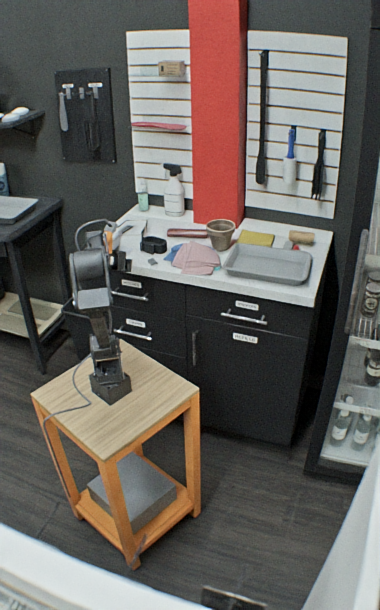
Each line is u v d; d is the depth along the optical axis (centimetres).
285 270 175.8
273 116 183.7
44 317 273.5
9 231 214.2
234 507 193.0
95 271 106.2
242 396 201.6
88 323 252.5
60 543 177.3
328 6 152.9
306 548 173.8
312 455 188.0
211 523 186.6
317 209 198.5
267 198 204.4
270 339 180.2
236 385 199.4
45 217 240.2
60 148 230.2
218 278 172.7
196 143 191.7
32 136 231.6
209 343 192.3
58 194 246.2
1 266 293.2
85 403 142.8
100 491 172.8
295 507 191.2
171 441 225.0
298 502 193.2
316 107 175.2
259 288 167.0
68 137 222.8
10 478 204.3
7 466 210.1
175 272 176.8
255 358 187.8
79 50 197.4
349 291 143.4
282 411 198.1
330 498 193.6
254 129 189.7
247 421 208.9
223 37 163.3
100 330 121.2
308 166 189.9
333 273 213.9
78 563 41.6
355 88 166.9
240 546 176.7
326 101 172.4
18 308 281.7
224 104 178.3
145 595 38.9
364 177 123.1
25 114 215.4
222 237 184.2
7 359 275.9
